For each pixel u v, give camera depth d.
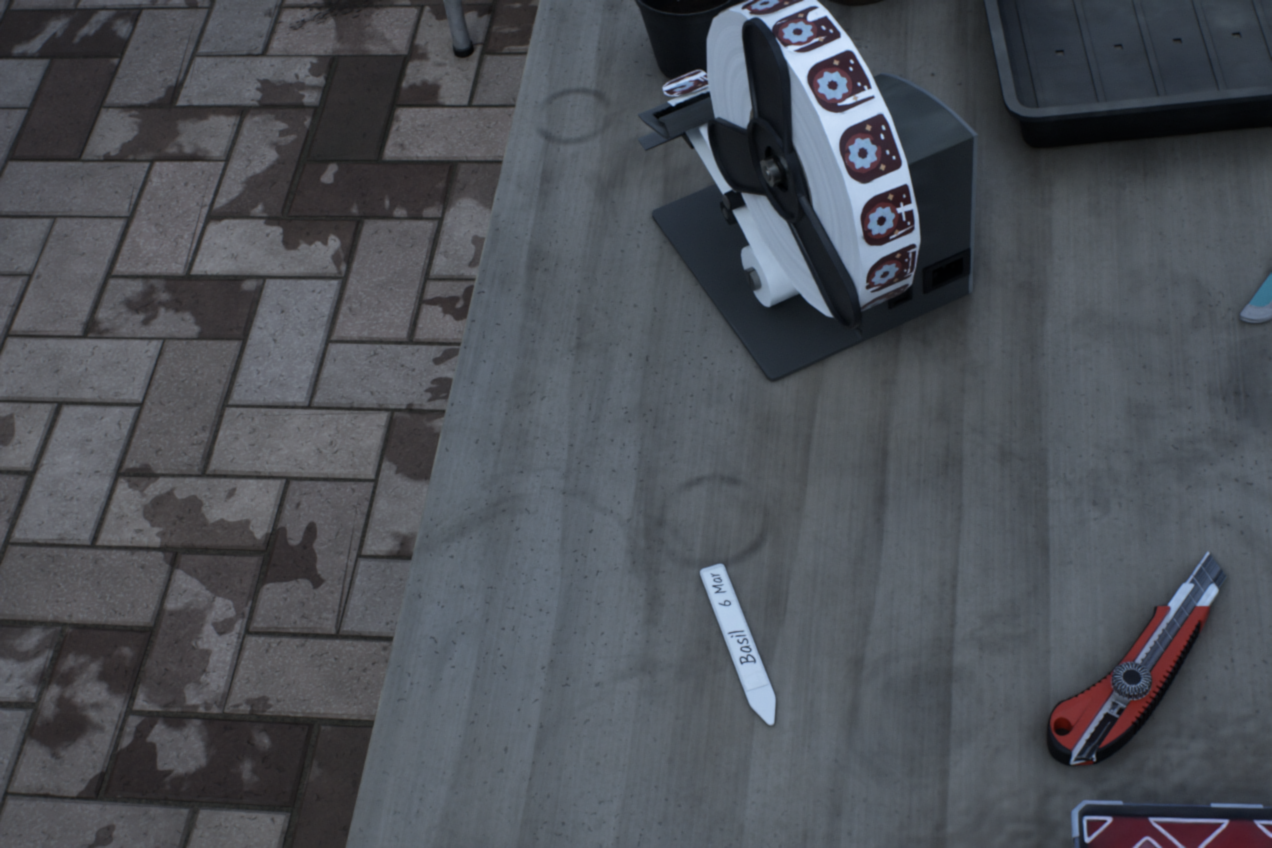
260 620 2.241
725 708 1.174
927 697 1.163
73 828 2.102
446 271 2.551
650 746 1.164
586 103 1.520
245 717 2.167
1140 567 1.202
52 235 2.676
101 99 2.846
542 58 1.558
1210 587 1.177
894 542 1.234
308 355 2.487
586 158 1.482
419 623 1.237
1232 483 1.233
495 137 2.699
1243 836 1.049
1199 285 1.336
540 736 1.176
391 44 2.847
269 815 2.083
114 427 2.449
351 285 2.555
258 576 2.283
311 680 2.183
